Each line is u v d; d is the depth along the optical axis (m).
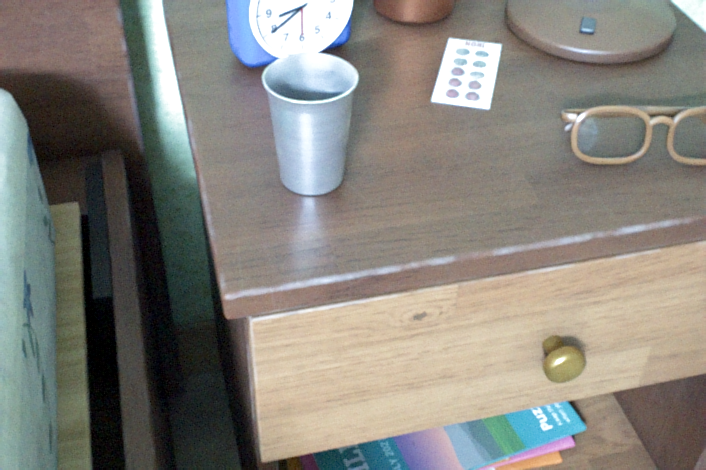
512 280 0.584
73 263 0.709
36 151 0.831
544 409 0.957
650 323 0.652
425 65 0.727
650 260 0.606
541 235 0.572
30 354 0.533
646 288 0.624
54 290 0.678
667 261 0.611
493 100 0.690
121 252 0.741
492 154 0.637
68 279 0.696
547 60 0.736
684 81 0.715
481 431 0.934
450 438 0.927
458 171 0.622
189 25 0.771
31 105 0.800
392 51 0.743
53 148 0.833
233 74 0.713
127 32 0.839
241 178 0.612
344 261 0.551
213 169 0.619
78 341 0.648
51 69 0.782
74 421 0.595
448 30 0.771
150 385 0.674
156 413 0.702
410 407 0.645
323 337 0.574
